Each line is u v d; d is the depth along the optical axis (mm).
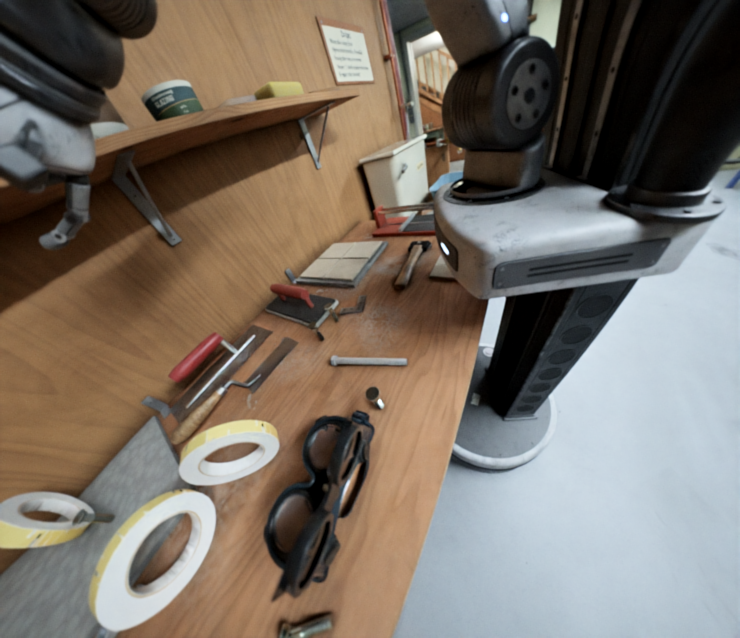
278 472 290
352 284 569
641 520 568
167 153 354
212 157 447
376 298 514
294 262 705
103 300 345
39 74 105
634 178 176
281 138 575
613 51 161
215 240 493
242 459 292
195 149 416
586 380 915
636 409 775
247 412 381
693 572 468
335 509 194
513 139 215
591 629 462
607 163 206
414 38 2279
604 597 492
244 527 250
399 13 1843
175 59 341
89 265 321
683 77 114
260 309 631
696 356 816
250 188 536
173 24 321
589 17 172
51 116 119
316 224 754
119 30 121
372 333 434
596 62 180
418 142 922
